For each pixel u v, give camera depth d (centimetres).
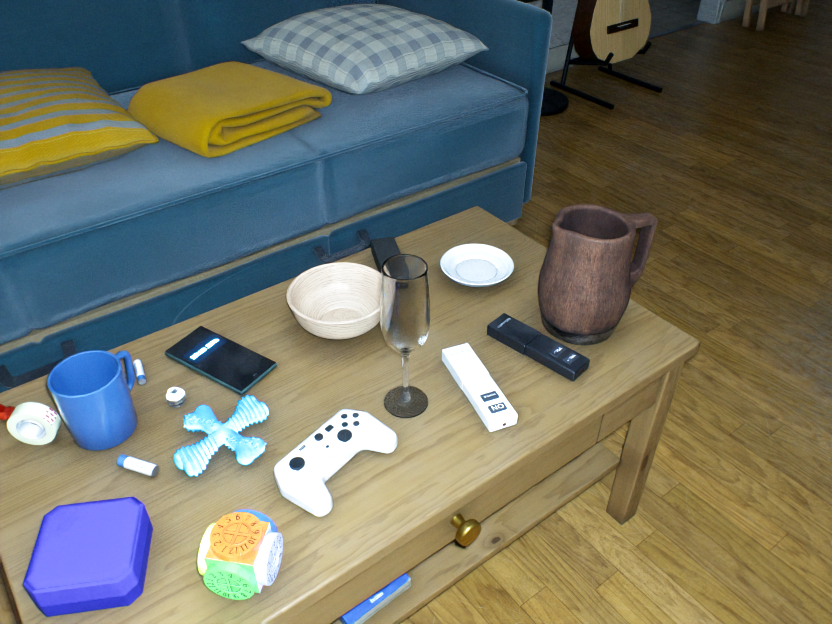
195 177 138.4
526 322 106.2
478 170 179.1
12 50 161.7
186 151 147.2
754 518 128.7
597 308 96.4
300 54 169.2
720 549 123.6
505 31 179.5
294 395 93.8
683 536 125.6
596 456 120.6
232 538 68.6
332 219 157.3
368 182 157.9
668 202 220.3
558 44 306.5
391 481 82.7
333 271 107.7
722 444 142.6
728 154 247.4
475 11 185.9
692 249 199.3
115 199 131.3
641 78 305.8
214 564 67.8
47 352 131.5
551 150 249.2
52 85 139.8
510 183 188.5
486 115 170.1
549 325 102.7
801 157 245.8
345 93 174.2
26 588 67.3
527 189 198.3
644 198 222.3
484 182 182.1
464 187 178.5
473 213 131.5
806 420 147.9
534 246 122.7
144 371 97.3
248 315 107.2
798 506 130.8
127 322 138.3
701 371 159.6
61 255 123.6
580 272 94.3
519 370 97.8
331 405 92.4
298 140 152.4
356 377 96.6
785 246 200.7
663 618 113.6
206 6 183.2
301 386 95.1
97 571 68.0
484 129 171.7
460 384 94.5
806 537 125.6
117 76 177.9
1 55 160.9
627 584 118.3
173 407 92.0
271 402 92.8
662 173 235.8
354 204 158.6
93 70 173.7
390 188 163.0
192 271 141.4
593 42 271.3
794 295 182.4
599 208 99.0
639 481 120.6
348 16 176.1
